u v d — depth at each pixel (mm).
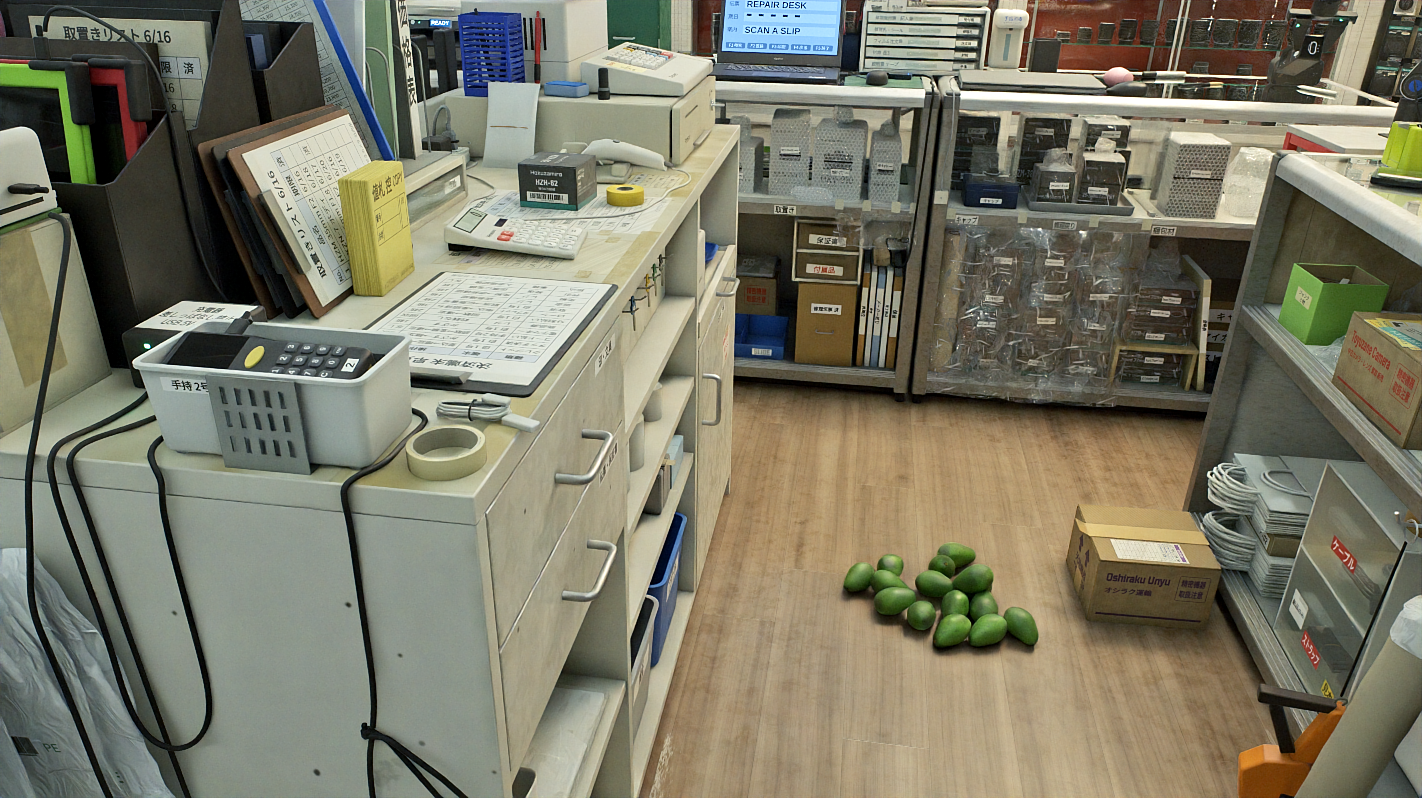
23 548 823
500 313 1093
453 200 1509
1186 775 1722
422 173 1419
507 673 868
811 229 3149
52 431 837
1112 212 2763
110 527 821
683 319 1670
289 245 1045
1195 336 2936
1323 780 1411
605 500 1184
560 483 968
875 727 1813
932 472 2664
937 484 2607
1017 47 2963
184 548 819
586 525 1103
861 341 3053
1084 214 2775
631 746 1490
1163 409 3002
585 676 1432
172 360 788
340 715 874
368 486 765
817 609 2123
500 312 1095
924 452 2765
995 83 2667
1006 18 2880
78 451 799
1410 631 1292
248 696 882
